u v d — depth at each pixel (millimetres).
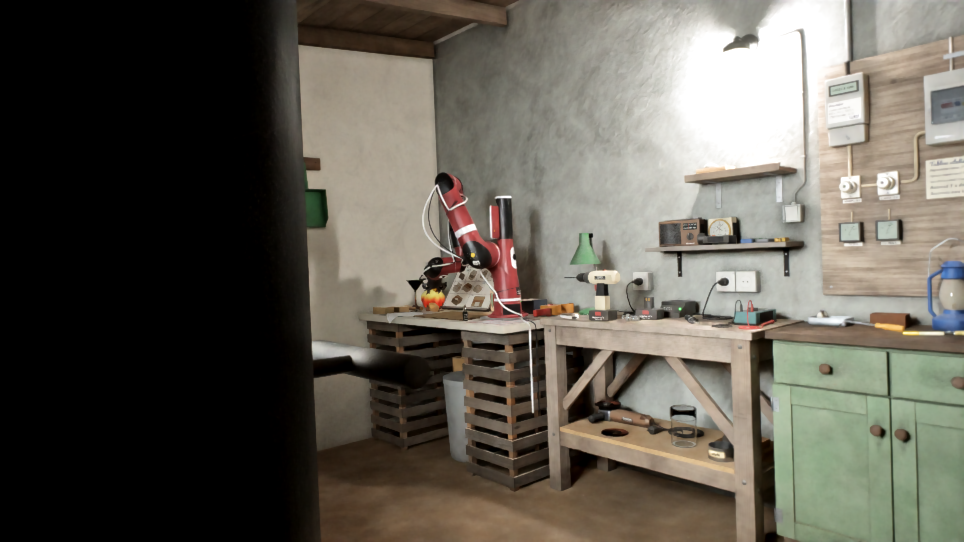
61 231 168
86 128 170
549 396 2894
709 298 2761
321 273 3661
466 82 3953
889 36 2199
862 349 1961
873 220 2246
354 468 3303
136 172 175
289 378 214
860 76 2209
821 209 2377
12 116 167
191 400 182
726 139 2669
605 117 3146
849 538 2000
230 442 191
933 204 2109
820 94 2362
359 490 2981
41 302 168
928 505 1840
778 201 2512
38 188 168
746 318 2331
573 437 2798
